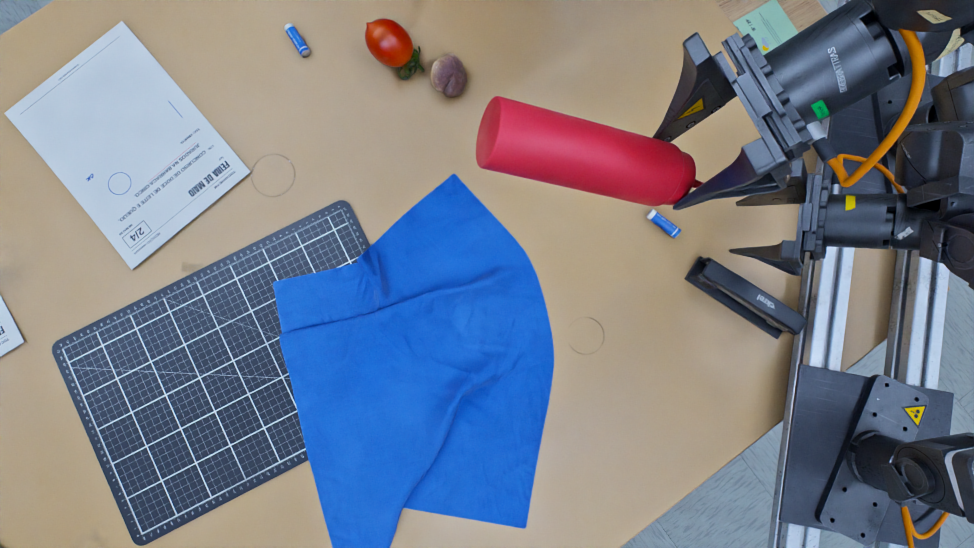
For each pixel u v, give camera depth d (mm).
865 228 495
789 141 291
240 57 713
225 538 651
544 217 691
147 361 669
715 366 672
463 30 717
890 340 668
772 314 629
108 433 660
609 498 656
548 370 671
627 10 720
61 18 718
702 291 682
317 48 714
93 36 716
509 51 714
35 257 686
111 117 704
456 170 698
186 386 666
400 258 685
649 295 681
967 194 424
